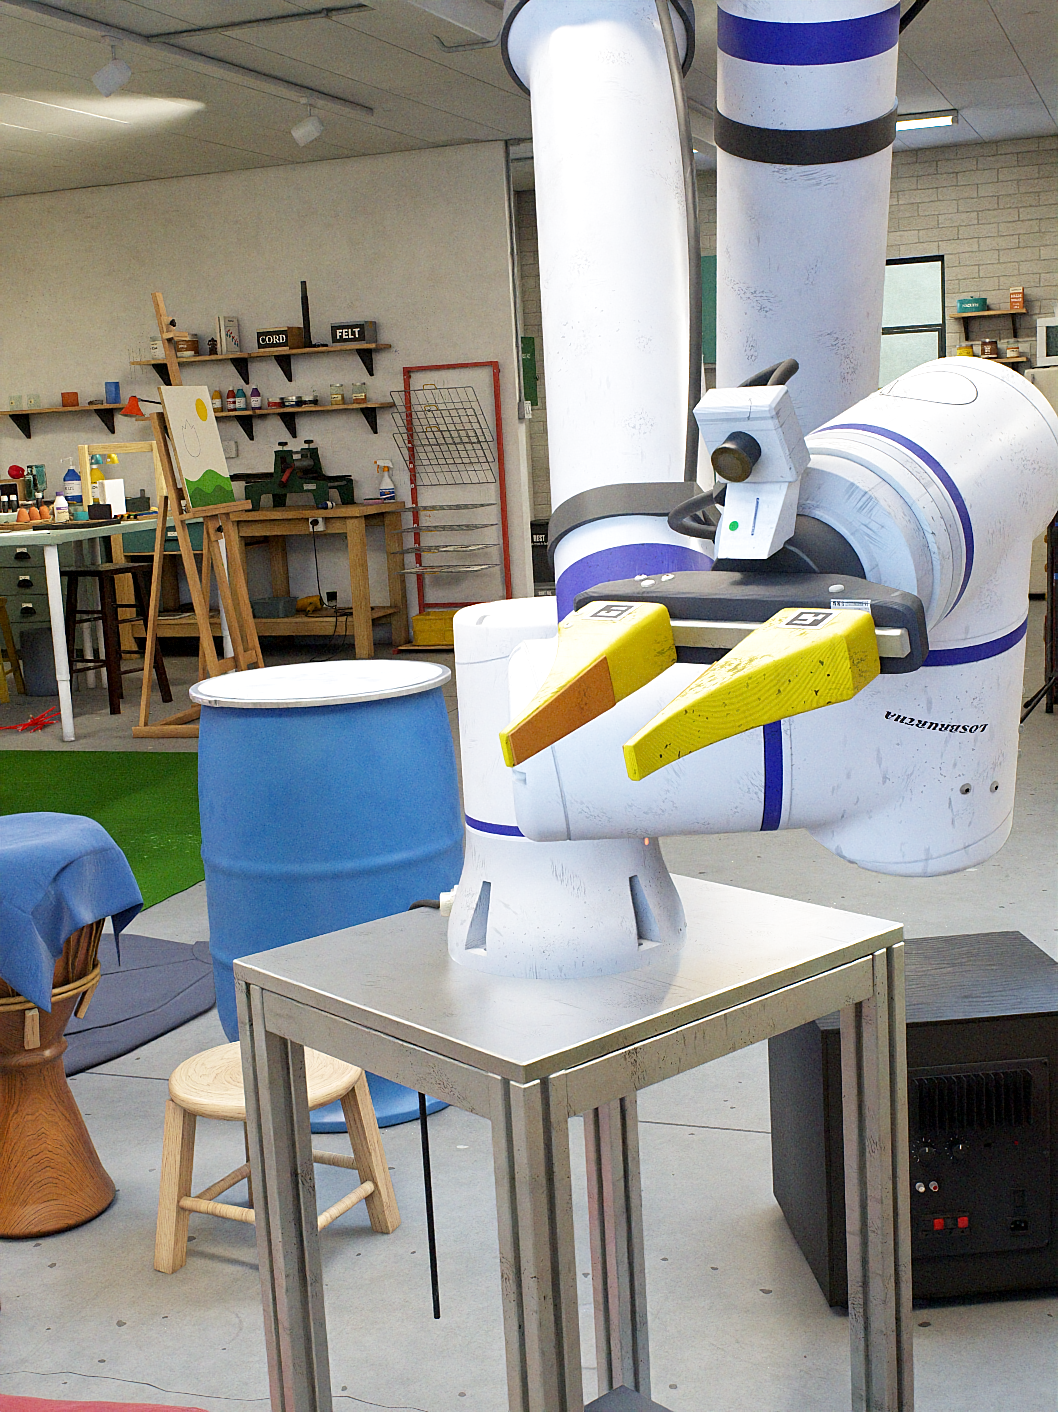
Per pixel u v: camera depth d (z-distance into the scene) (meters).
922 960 2.550
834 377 1.252
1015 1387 2.179
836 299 1.219
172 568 10.009
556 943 1.410
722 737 0.631
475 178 9.090
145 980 3.935
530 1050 1.259
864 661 0.653
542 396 11.359
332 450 9.623
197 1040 3.584
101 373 10.033
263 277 9.590
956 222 10.319
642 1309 1.826
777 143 1.160
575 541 0.900
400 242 9.288
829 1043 2.301
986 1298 2.395
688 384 0.910
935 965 2.525
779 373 0.726
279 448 9.730
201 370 9.813
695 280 0.925
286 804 2.987
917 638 0.657
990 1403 2.148
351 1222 2.732
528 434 11.407
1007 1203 2.348
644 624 0.700
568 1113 1.270
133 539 9.512
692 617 0.713
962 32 6.951
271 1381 1.571
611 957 1.415
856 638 0.647
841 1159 2.327
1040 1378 2.196
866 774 0.838
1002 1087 2.301
